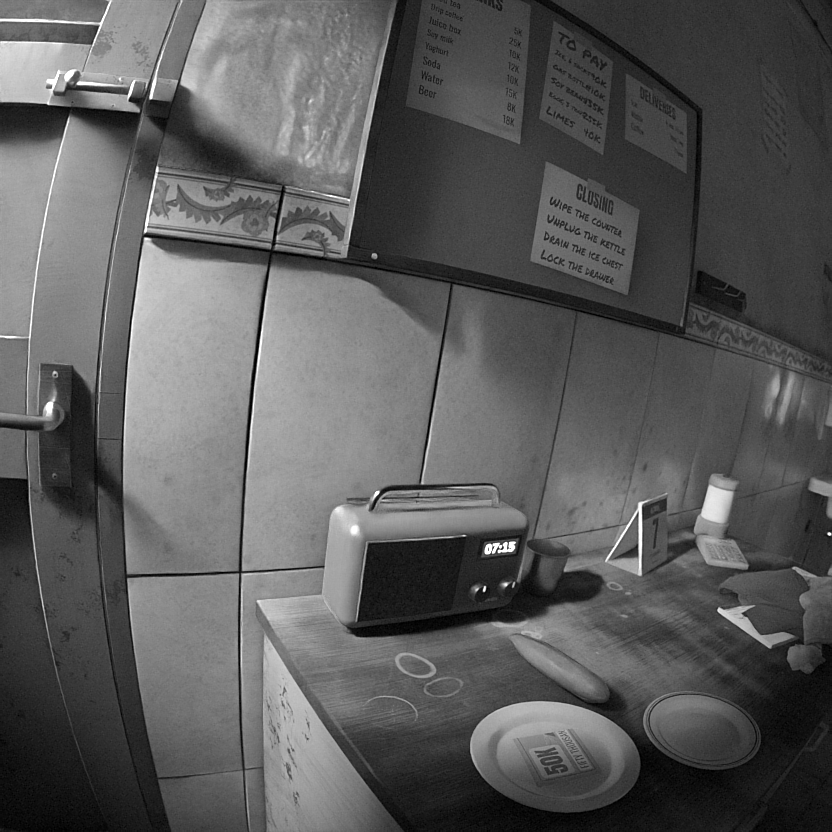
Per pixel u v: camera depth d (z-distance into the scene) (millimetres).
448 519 669
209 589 646
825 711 469
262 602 674
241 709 703
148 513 588
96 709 582
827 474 1929
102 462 549
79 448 534
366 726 470
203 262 568
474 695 544
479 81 677
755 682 562
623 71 817
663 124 895
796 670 579
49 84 407
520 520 713
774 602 763
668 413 1081
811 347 1547
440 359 759
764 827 895
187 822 684
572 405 913
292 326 640
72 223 481
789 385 1470
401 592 640
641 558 917
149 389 565
